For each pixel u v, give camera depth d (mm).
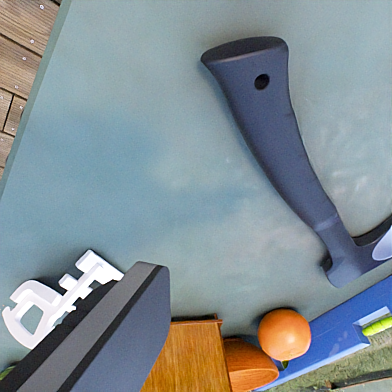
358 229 264
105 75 144
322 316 394
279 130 152
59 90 146
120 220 217
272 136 153
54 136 163
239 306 345
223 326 380
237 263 279
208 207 219
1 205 193
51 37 131
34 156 170
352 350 358
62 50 133
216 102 161
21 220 205
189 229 234
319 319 396
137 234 231
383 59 155
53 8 721
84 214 208
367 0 134
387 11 139
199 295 314
